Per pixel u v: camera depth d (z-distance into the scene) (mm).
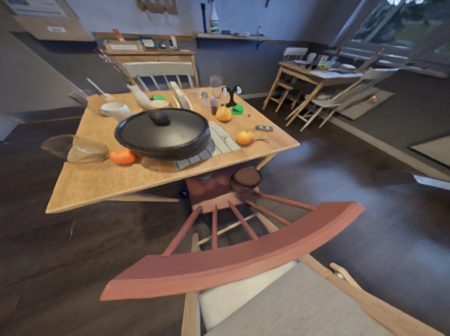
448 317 619
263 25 1300
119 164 323
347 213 177
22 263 652
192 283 121
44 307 563
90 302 580
